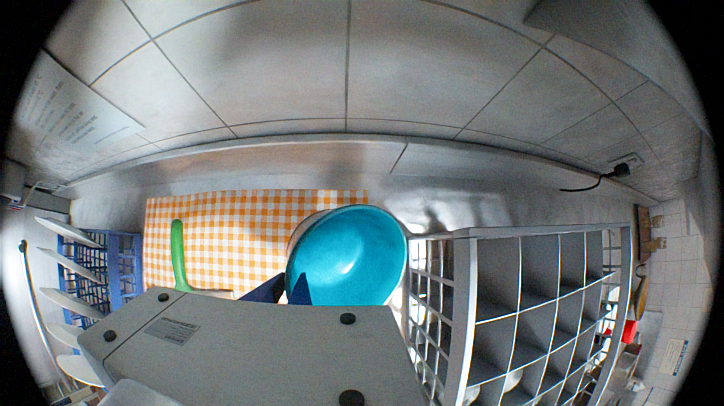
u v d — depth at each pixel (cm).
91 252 29.1
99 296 27.9
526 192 39.7
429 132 25.2
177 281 30.2
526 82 13.1
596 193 40.8
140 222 32.5
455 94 17.2
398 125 23.9
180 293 7.5
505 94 15.6
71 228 16.5
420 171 35.8
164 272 31.8
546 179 35.0
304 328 6.7
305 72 14.8
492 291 25.9
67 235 19.7
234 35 9.5
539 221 39.1
